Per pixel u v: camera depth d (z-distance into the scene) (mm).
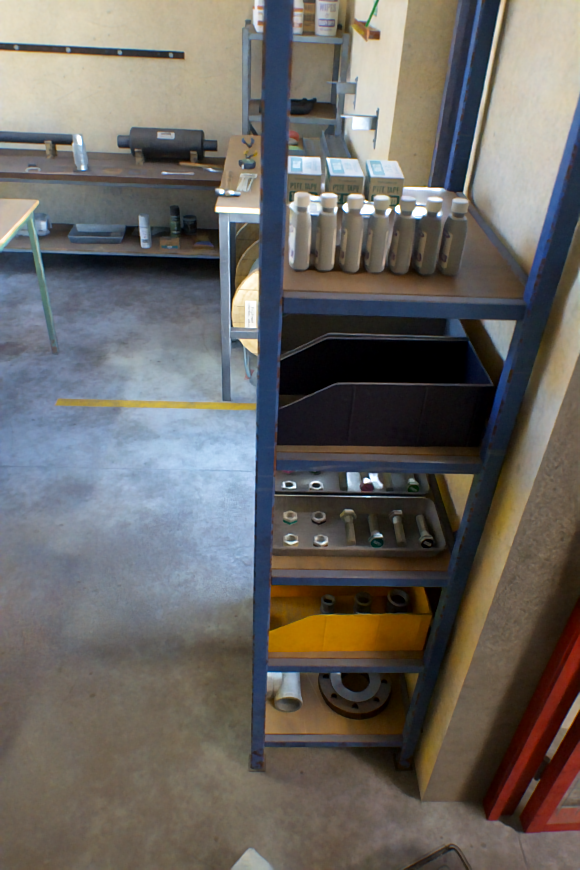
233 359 3464
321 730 1704
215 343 3594
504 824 1662
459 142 1338
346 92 3263
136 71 3932
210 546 2381
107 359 3403
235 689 1929
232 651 2032
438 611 1395
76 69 3917
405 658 1511
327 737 1691
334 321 1371
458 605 1356
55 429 2901
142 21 3781
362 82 3049
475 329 1347
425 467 1140
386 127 2407
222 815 1648
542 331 978
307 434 1135
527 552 1142
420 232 994
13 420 2940
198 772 1731
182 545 2379
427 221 974
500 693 1404
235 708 1881
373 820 1655
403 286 986
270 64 759
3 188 4317
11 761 1731
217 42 3853
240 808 1663
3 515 2459
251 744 1671
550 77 1015
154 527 2445
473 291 983
